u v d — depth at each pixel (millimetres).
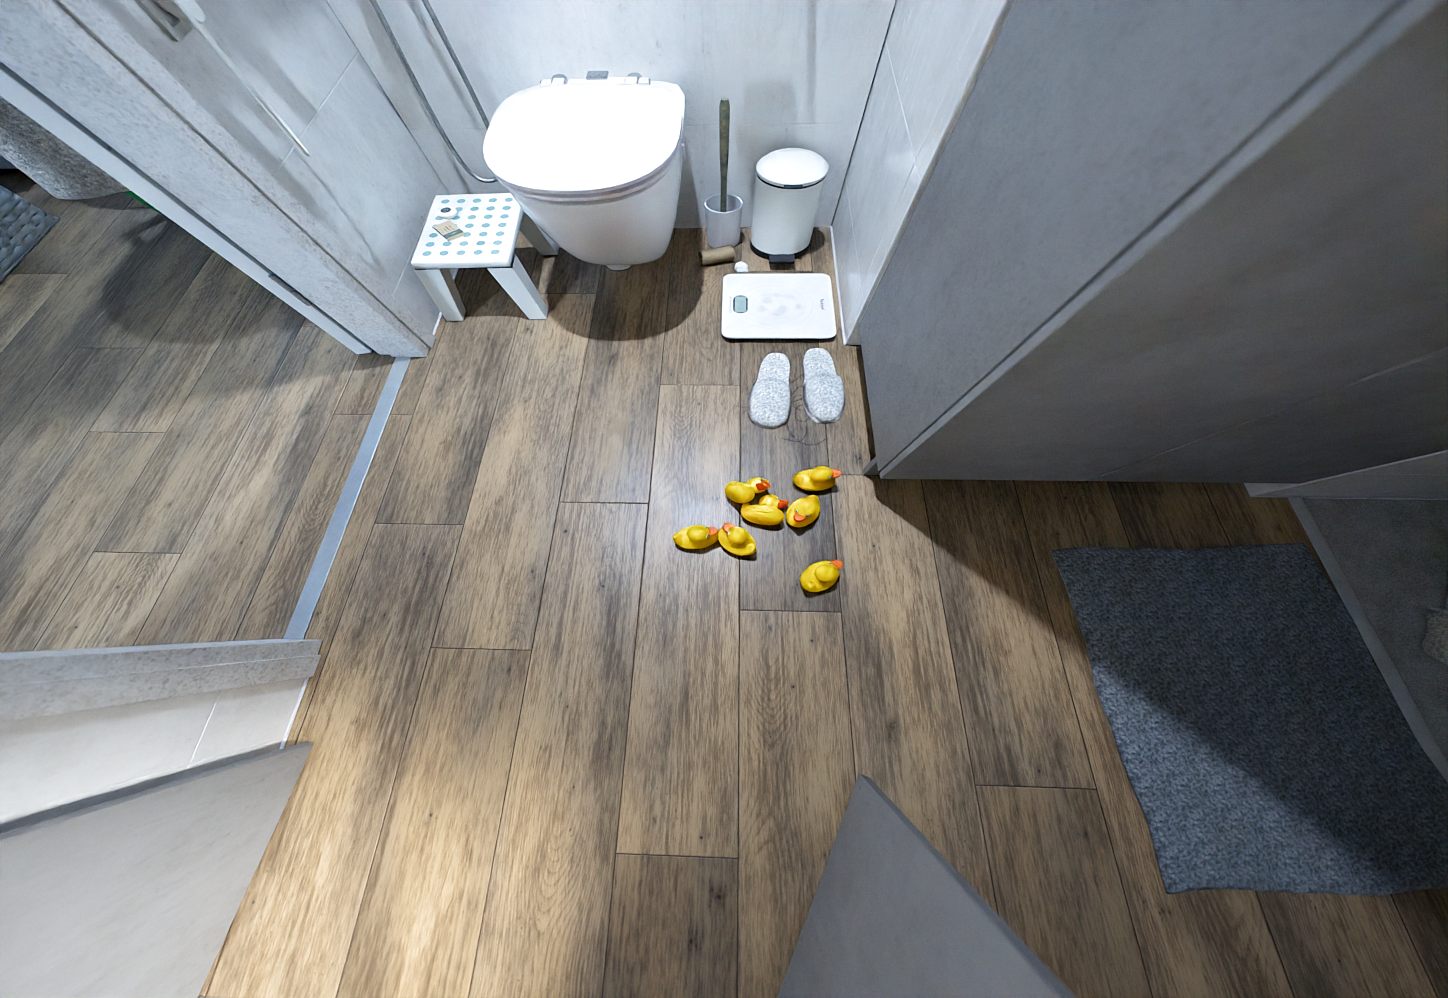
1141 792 754
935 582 910
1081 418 622
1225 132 289
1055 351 470
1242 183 288
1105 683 822
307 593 931
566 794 778
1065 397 565
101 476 1062
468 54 952
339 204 914
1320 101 243
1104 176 381
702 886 722
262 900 729
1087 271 397
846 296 1165
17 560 981
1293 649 838
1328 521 940
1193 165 308
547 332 1209
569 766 795
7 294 1323
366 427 1099
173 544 987
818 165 1070
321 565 955
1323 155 270
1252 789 752
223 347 1217
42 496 1044
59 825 497
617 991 674
